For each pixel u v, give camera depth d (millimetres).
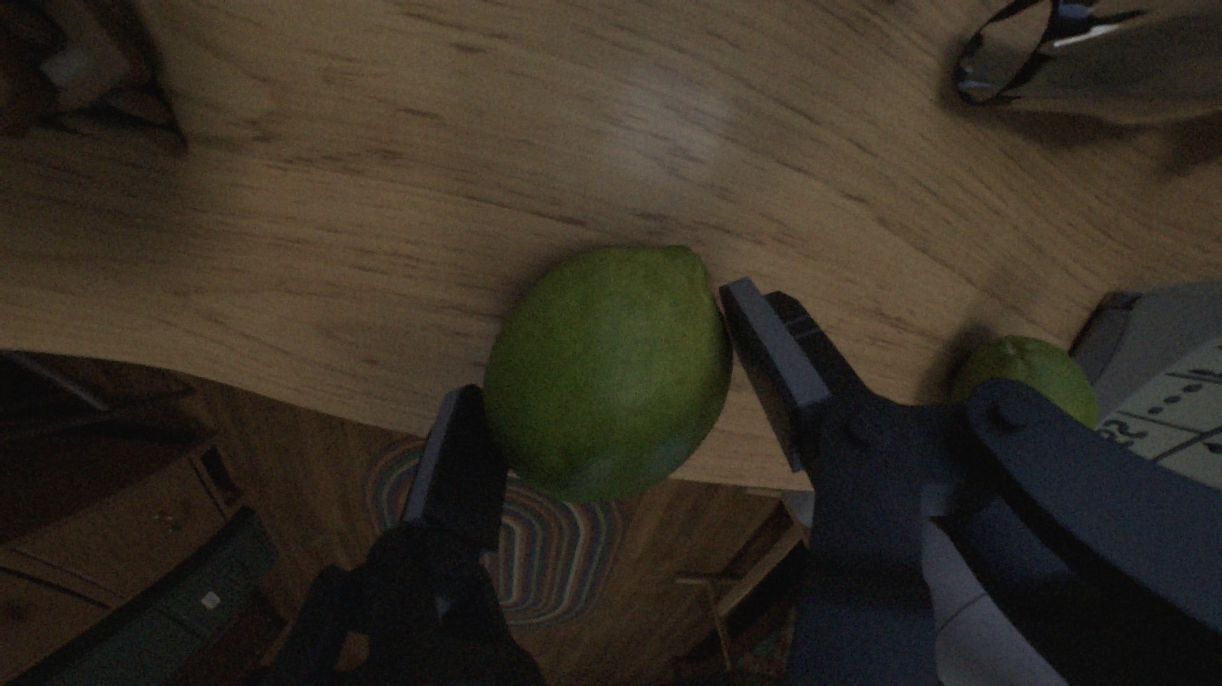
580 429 60
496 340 72
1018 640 156
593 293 62
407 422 122
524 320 66
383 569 51
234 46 64
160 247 82
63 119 64
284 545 1286
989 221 106
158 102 66
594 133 87
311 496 1136
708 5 74
